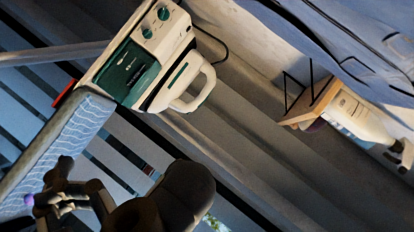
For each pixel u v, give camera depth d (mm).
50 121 1048
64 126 1087
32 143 1044
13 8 1593
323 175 1492
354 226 1443
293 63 1230
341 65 782
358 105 989
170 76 1269
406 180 1538
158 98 1282
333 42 719
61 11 1593
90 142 1532
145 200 112
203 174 117
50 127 1046
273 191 1594
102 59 1065
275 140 1515
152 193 113
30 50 1212
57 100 1065
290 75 1366
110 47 1067
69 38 1683
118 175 1560
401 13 500
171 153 1682
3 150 1560
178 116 1636
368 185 1585
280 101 1628
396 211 1572
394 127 1115
